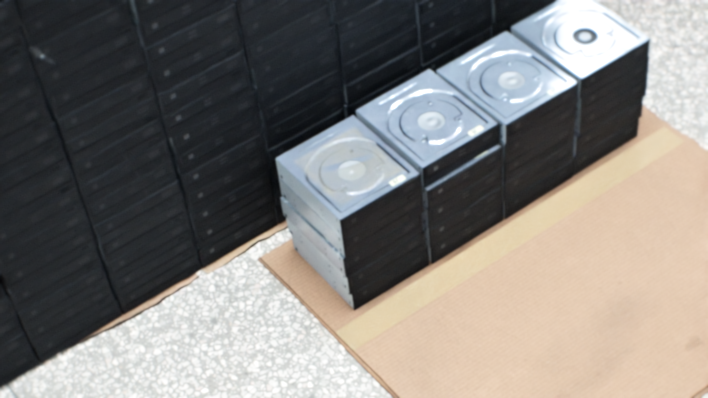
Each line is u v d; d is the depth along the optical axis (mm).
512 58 2170
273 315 2158
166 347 2135
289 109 2109
